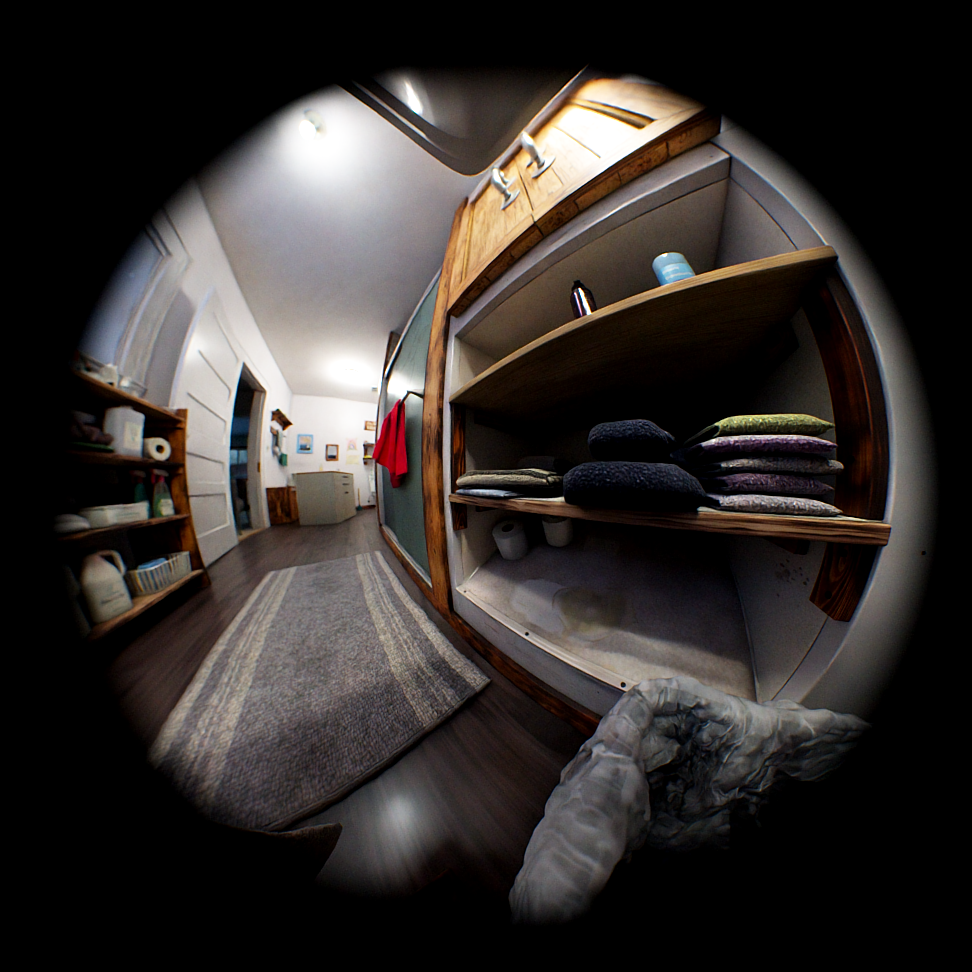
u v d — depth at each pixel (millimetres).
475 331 406
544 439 782
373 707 200
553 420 576
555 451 772
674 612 209
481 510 517
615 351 205
